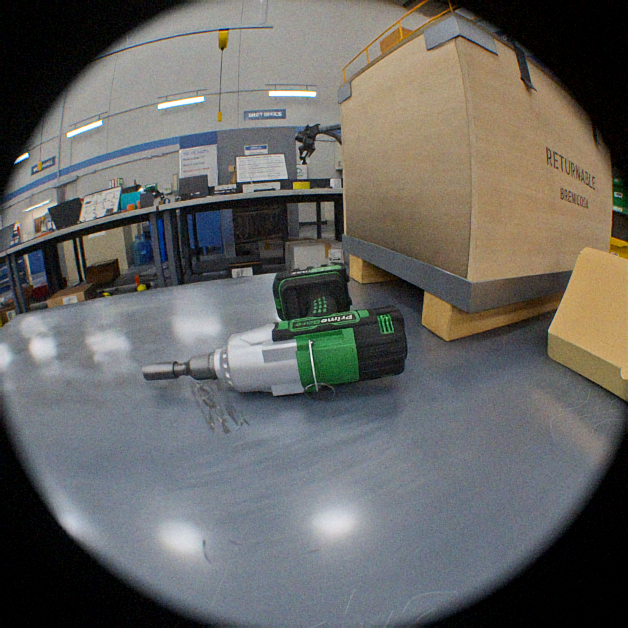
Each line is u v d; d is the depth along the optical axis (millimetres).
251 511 179
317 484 205
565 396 253
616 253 1219
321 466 223
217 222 4375
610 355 222
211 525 163
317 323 298
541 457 187
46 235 1429
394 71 378
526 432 222
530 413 245
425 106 342
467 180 312
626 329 210
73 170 5391
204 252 4484
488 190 305
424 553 136
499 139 285
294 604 108
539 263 379
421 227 429
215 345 426
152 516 160
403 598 106
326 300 418
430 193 390
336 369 282
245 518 173
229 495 192
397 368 288
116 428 247
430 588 109
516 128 286
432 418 267
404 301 570
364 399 305
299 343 280
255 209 3558
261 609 103
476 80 248
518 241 348
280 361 284
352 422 273
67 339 438
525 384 292
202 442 246
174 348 417
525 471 179
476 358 361
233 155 4069
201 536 152
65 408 259
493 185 305
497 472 188
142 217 2229
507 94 265
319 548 150
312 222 7858
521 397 272
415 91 350
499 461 199
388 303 563
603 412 206
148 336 455
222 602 104
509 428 233
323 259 2312
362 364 281
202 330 475
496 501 162
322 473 216
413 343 413
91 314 563
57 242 2002
